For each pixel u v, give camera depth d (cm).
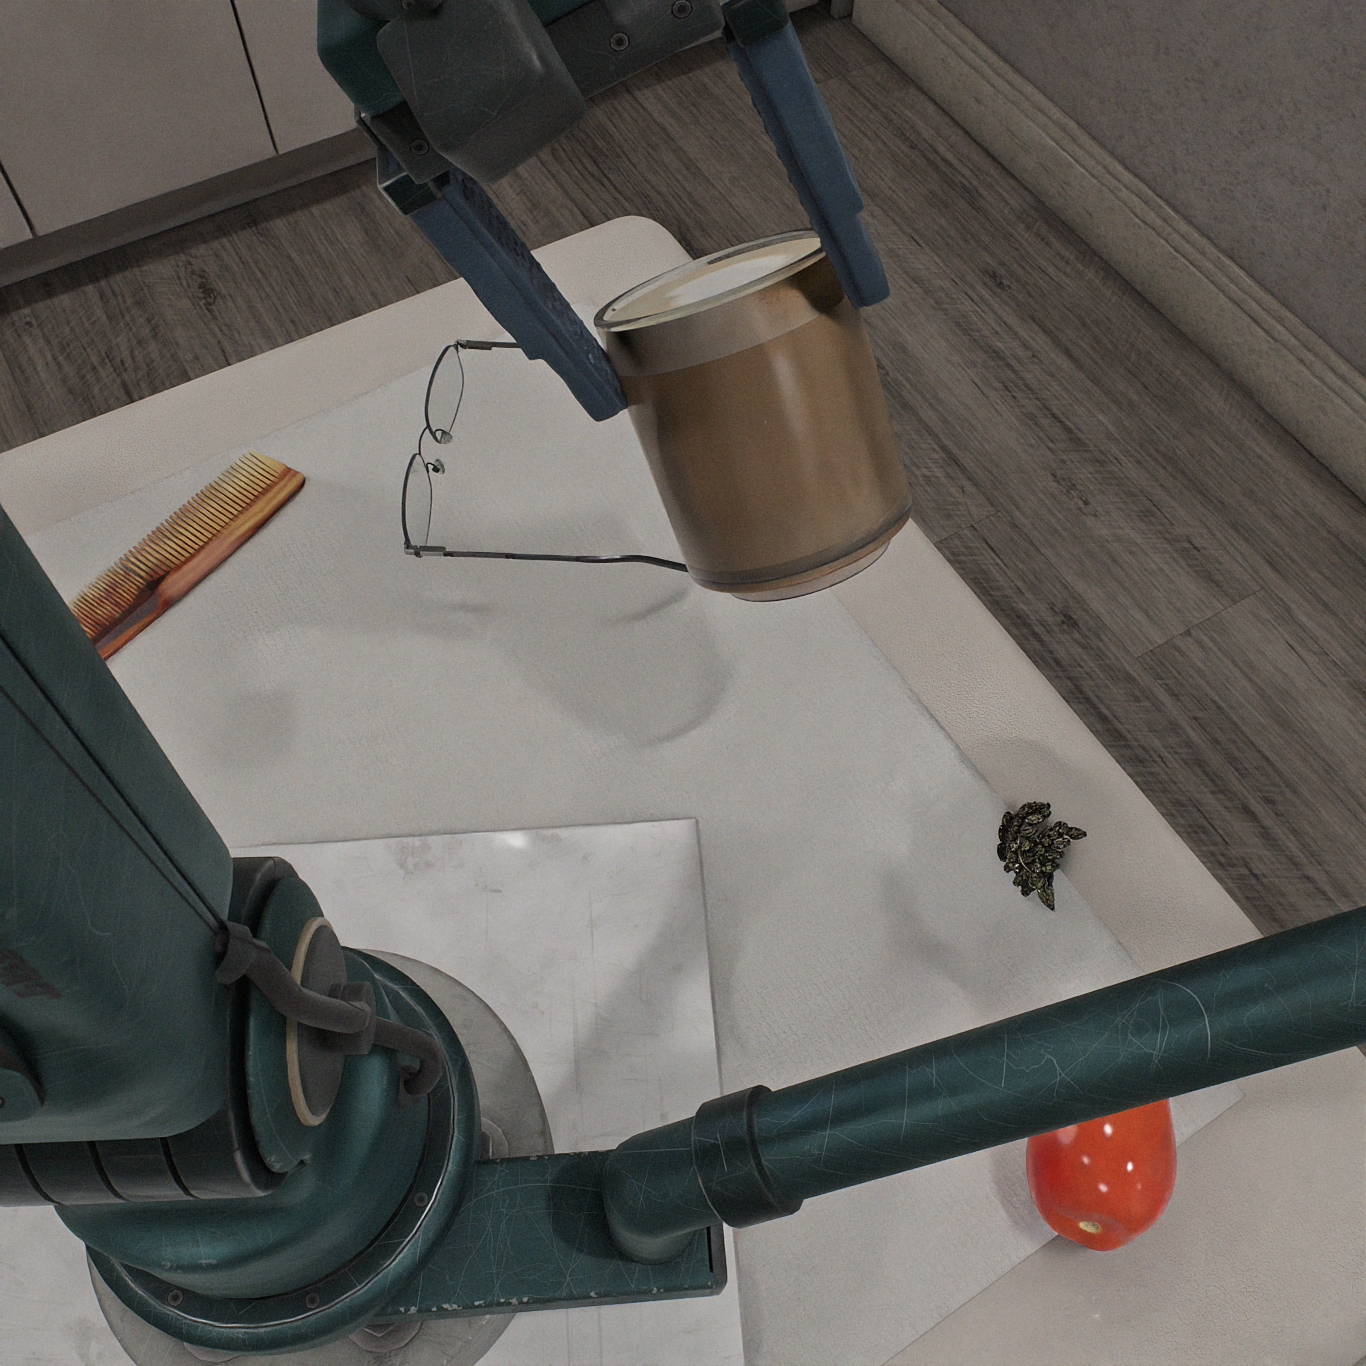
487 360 68.6
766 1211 31.0
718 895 53.7
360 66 28.2
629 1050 48.9
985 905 53.6
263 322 169.2
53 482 64.1
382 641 59.7
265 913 27.0
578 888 52.1
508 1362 43.6
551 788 56.1
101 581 61.2
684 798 55.9
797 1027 51.0
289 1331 35.0
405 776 56.2
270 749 56.8
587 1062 48.6
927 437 161.0
